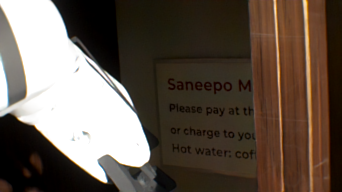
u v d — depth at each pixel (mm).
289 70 365
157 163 1138
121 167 495
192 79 1054
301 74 361
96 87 487
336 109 402
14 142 941
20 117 469
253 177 1016
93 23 1088
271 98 376
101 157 490
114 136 474
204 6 1023
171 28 1069
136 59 1126
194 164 1081
